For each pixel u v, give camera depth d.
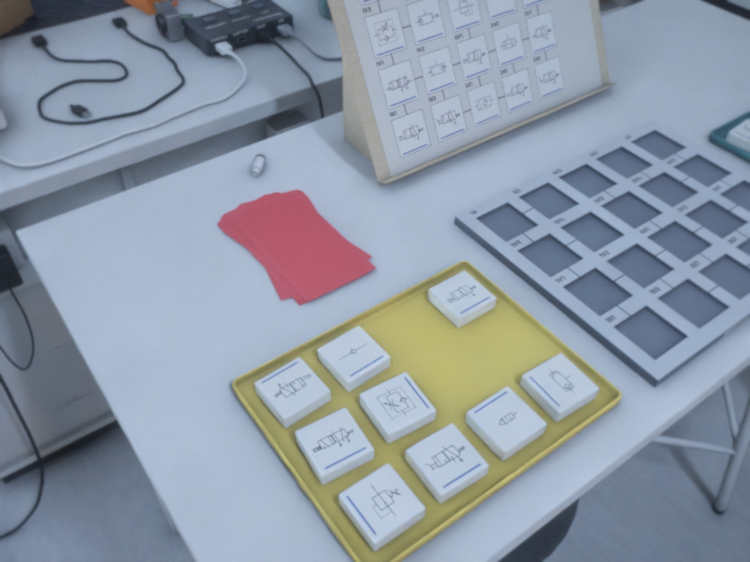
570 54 1.072
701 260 0.831
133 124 1.044
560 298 0.784
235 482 0.634
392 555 0.586
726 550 1.378
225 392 0.704
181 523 0.606
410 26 0.916
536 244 0.856
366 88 0.899
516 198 0.910
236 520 0.609
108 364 0.727
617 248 0.844
